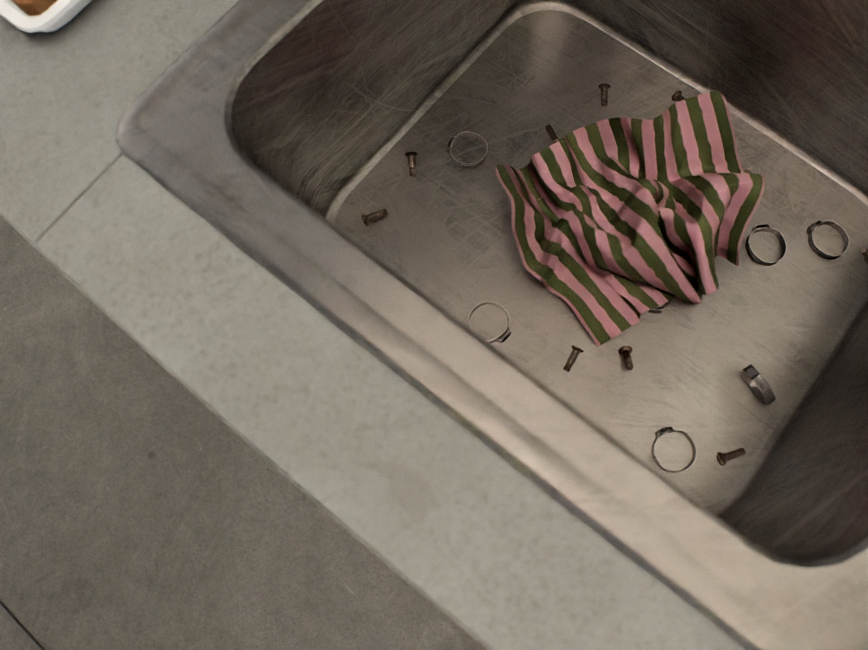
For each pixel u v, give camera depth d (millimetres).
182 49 378
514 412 312
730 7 472
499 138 544
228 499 1193
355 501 307
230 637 1129
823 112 487
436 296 510
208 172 353
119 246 346
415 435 313
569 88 555
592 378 489
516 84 558
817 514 349
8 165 363
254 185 349
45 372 1271
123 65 377
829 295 498
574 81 556
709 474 467
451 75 559
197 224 347
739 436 473
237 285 337
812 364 484
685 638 284
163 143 359
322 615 1134
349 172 529
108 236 348
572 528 299
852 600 282
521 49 567
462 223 525
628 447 474
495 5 547
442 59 535
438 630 1120
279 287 336
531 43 568
